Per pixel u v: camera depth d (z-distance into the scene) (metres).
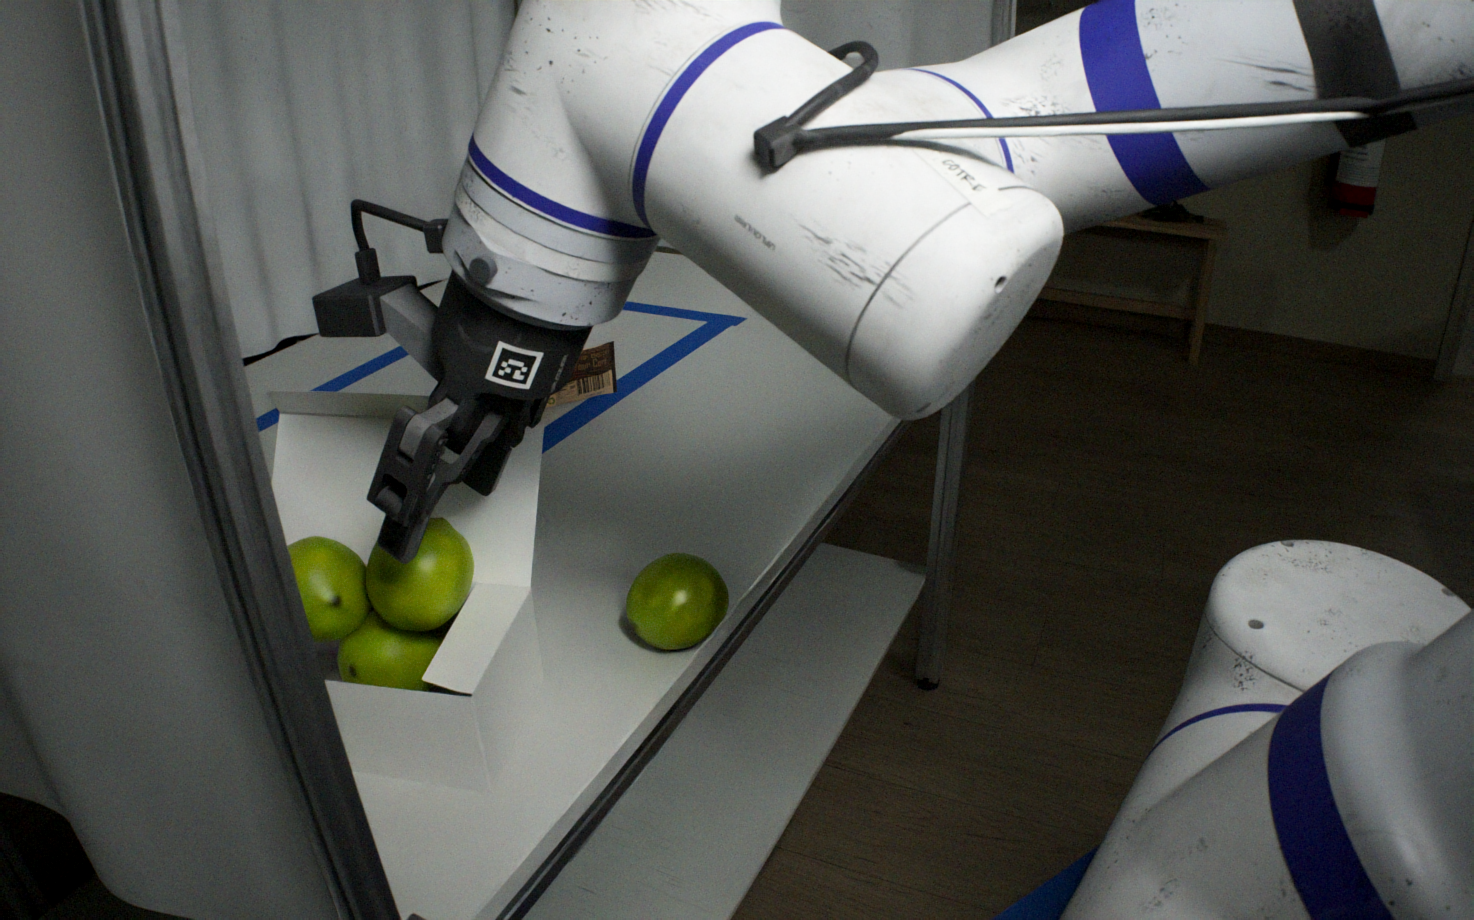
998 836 1.404
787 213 0.334
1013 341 3.307
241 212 1.173
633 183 0.373
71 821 0.457
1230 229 3.120
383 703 0.539
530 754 0.591
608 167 0.380
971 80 0.404
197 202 0.271
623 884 1.072
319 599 0.563
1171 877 0.345
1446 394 2.885
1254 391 2.907
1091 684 1.709
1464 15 0.290
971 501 2.321
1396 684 0.301
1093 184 0.409
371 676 0.591
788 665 1.427
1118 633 1.840
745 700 1.359
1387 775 0.276
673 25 0.355
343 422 0.652
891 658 1.799
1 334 0.298
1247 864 0.311
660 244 1.681
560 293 0.429
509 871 0.508
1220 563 2.046
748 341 1.242
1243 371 3.058
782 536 0.819
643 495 0.886
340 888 0.402
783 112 0.336
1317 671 0.424
